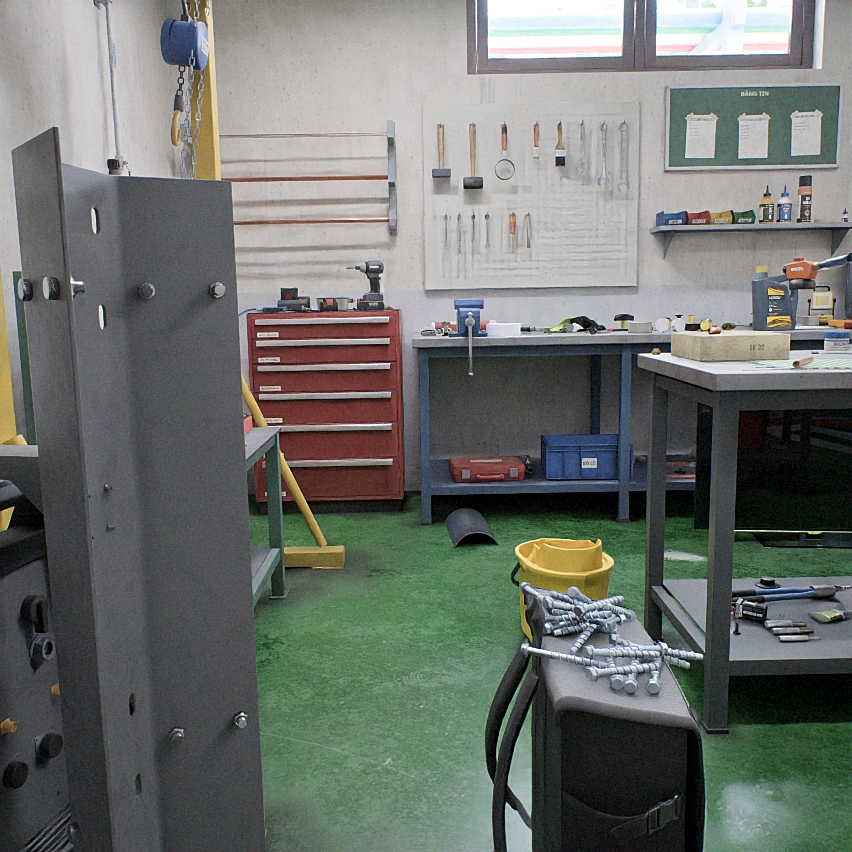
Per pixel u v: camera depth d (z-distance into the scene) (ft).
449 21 13.552
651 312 14.291
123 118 11.437
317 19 13.529
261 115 13.745
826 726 6.468
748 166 13.877
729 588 6.219
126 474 2.559
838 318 14.336
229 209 2.630
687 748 3.850
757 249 14.148
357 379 12.877
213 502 2.726
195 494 2.696
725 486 6.101
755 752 6.121
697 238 14.111
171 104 13.689
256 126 13.770
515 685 4.258
